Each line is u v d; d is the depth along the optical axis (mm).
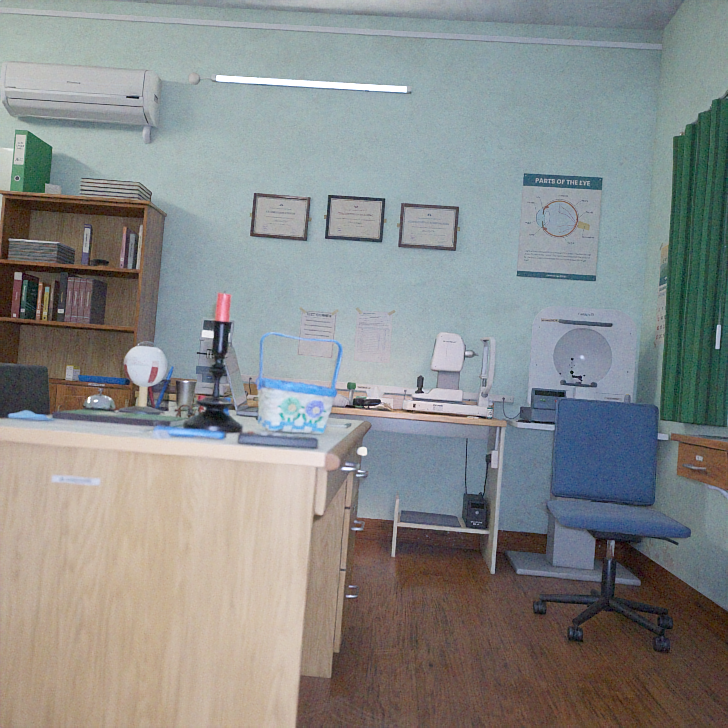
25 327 4290
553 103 4208
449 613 2896
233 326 4011
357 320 4224
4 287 4094
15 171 4037
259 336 4249
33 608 1340
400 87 4218
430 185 4228
